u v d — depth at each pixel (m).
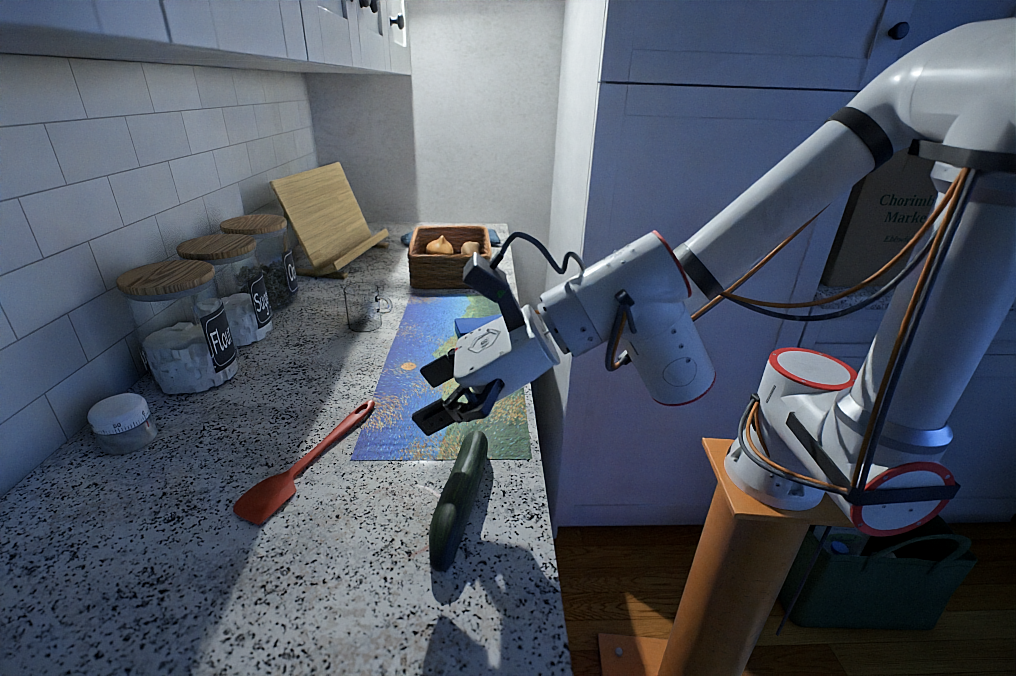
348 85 1.483
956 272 0.454
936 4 1.162
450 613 0.444
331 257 1.227
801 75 0.977
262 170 1.188
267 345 0.881
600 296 0.481
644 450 1.432
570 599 1.422
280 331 0.931
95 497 0.553
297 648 0.413
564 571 1.504
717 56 0.956
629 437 1.407
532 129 1.561
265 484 0.572
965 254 0.446
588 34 1.076
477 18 1.415
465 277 0.476
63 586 0.456
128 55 0.548
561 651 0.417
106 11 0.290
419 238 1.335
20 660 0.397
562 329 0.490
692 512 1.552
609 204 1.084
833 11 0.933
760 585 0.812
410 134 1.555
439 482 0.590
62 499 0.549
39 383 0.595
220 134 0.998
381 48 1.053
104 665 0.396
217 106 0.986
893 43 0.956
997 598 1.457
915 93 0.476
